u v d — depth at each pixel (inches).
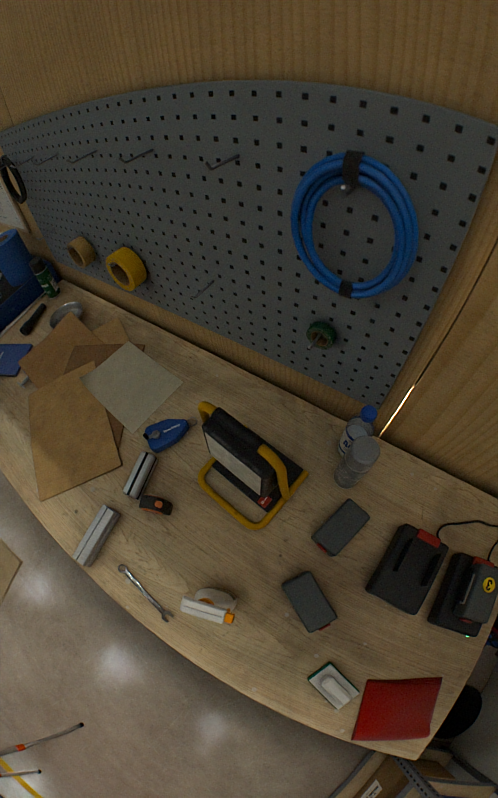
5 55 15.22
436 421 25.91
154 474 30.86
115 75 15.28
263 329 29.16
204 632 22.40
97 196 26.70
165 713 37.76
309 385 33.63
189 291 31.16
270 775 29.51
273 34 10.00
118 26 11.59
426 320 18.32
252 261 23.20
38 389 36.97
